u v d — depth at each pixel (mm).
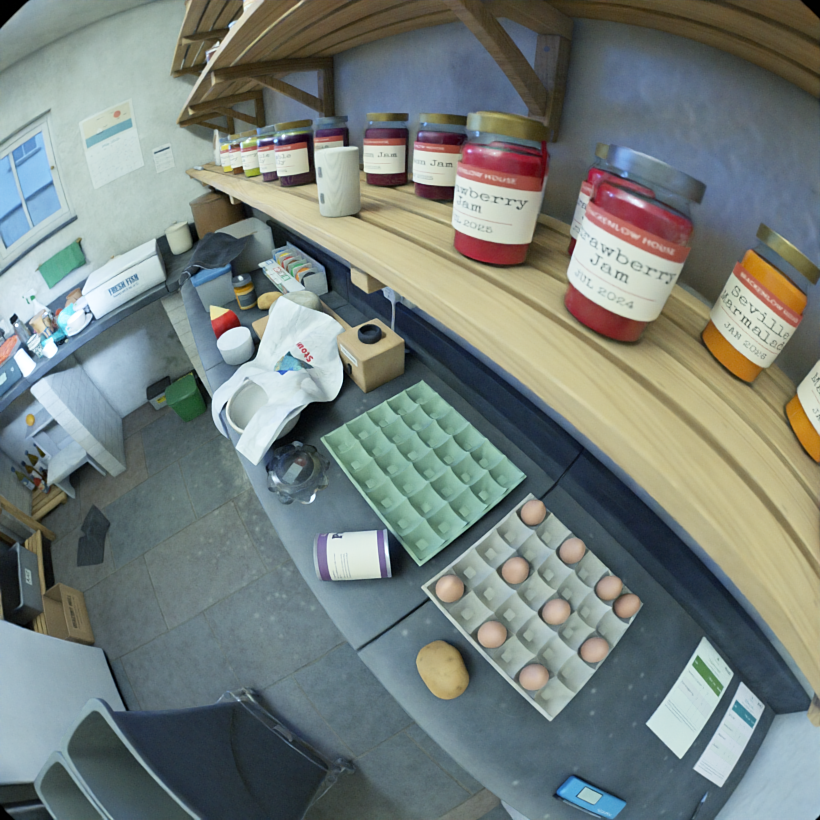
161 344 1695
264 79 391
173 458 1582
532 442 601
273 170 459
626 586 432
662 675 344
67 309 955
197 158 1129
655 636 394
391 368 720
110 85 479
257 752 525
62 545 1113
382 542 449
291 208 339
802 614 64
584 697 346
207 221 1223
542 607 436
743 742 176
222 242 957
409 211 333
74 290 1022
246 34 191
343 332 700
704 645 358
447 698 335
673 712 289
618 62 158
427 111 390
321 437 647
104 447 1317
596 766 258
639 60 140
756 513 106
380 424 670
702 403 153
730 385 167
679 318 217
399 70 361
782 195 118
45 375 881
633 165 107
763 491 115
